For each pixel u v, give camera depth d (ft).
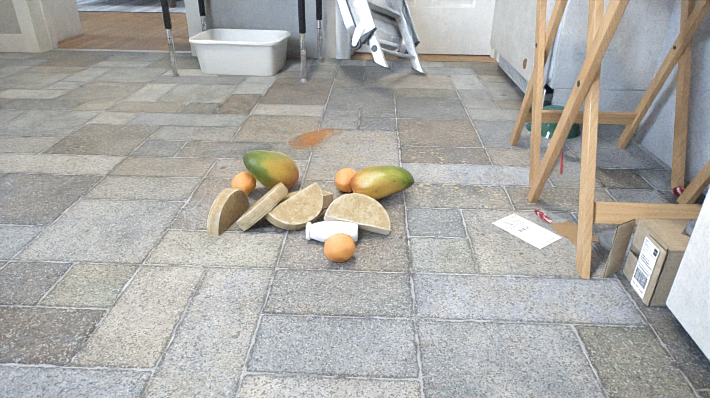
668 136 4.554
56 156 4.580
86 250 3.240
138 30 10.447
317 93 6.490
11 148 4.734
